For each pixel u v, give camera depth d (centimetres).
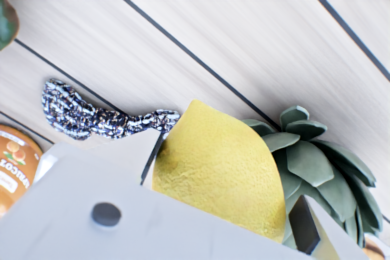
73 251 6.4
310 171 23.1
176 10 24.7
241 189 14.3
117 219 7.3
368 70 26.0
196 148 14.7
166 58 27.6
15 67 30.3
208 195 14.1
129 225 7.6
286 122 29.8
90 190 8.1
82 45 27.8
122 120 31.1
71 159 8.8
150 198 8.8
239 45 26.0
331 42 24.8
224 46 26.2
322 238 13.9
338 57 25.6
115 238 7.1
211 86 28.9
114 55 28.1
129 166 11.8
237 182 14.3
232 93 29.1
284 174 24.8
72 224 7.0
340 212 23.4
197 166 14.3
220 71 27.8
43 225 6.6
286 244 23.1
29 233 6.3
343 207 23.7
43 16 26.5
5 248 5.9
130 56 27.9
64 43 27.9
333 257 12.7
